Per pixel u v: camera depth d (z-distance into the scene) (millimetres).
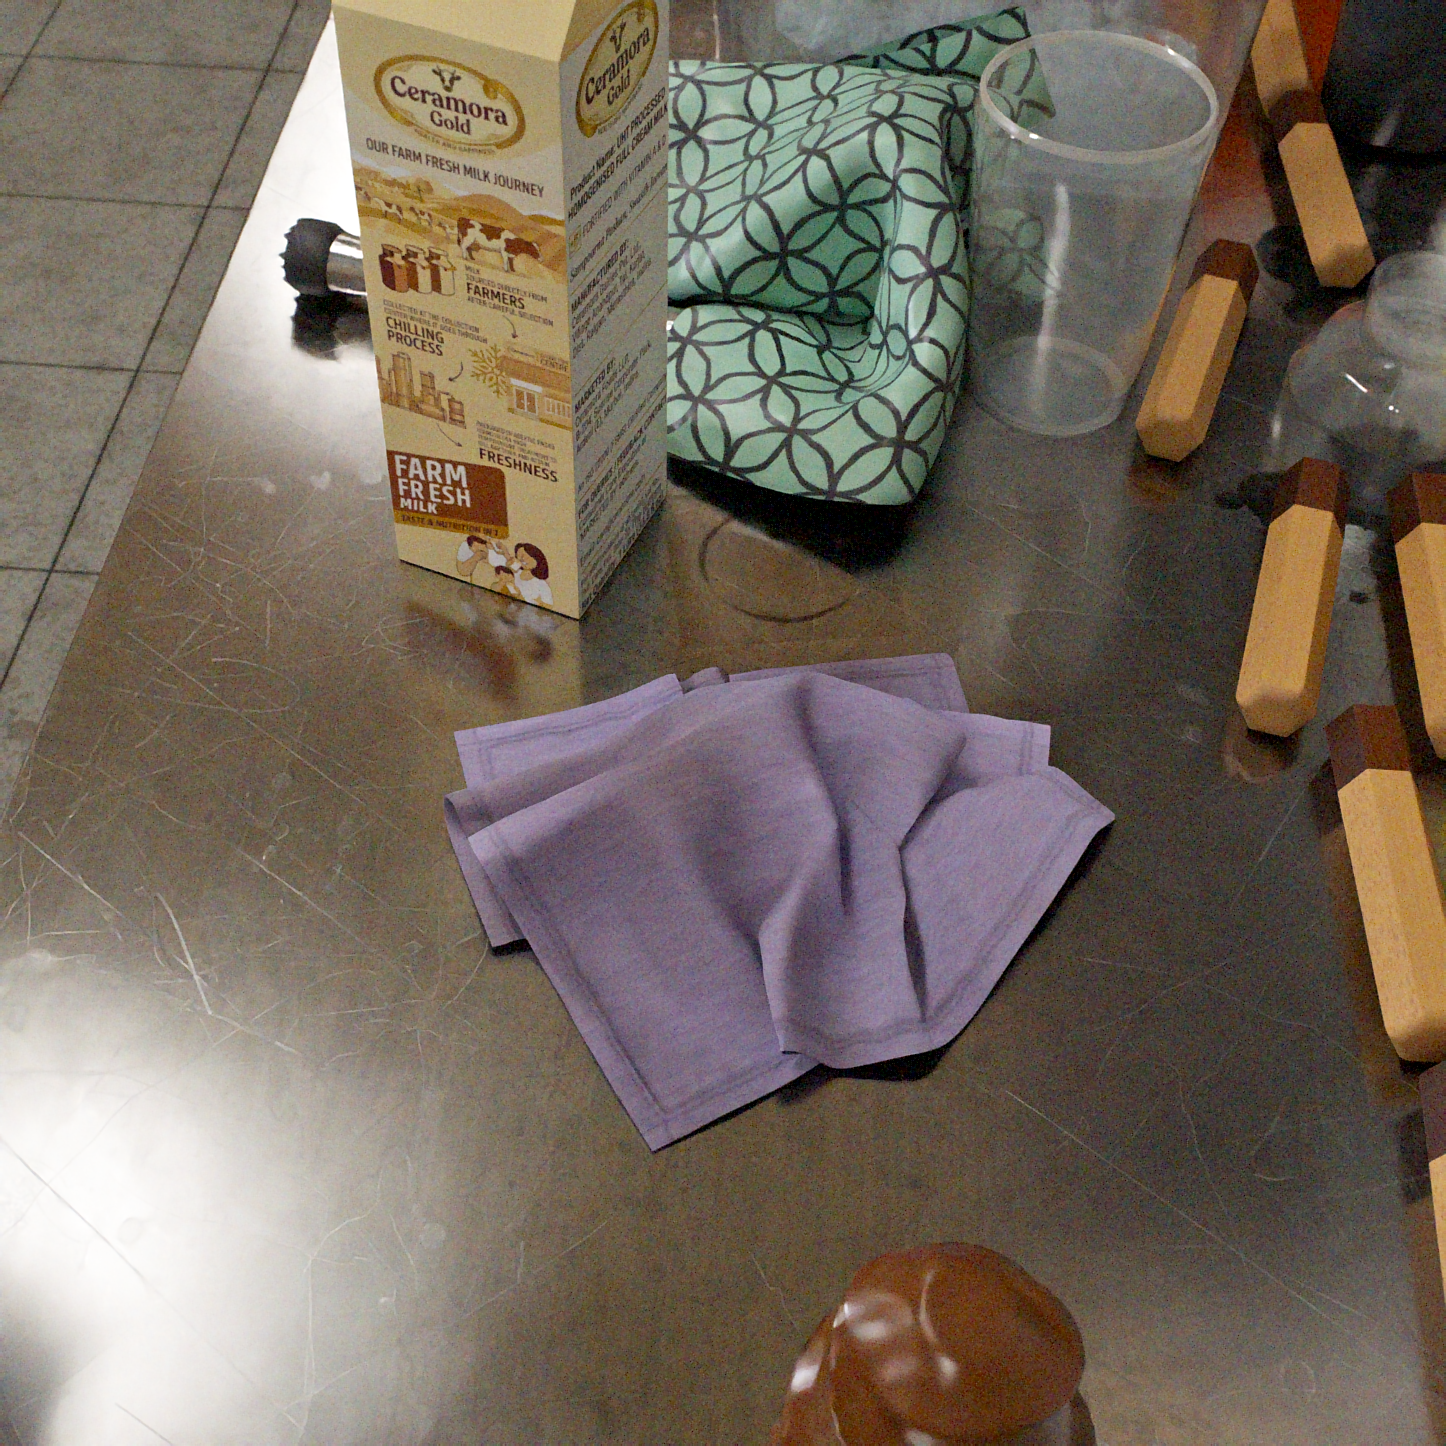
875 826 613
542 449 650
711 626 698
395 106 581
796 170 755
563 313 607
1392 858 606
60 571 1869
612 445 676
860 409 722
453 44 558
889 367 749
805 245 767
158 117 2409
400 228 612
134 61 2495
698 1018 586
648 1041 579
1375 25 884
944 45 815
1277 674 657
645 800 597
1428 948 583
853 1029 578
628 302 649
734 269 773
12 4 2583
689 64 836
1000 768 653
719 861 600
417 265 619
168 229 2250
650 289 664
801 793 605
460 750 654
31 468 1966
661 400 707
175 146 2366
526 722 663
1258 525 742
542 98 558
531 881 598
